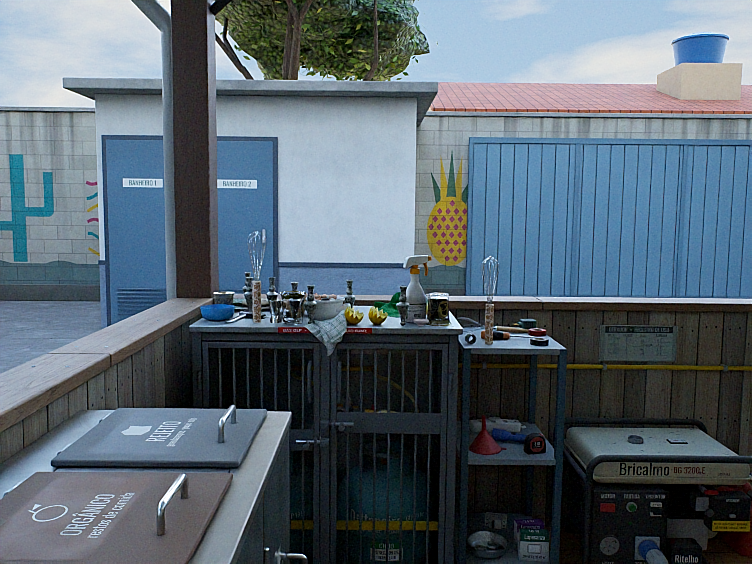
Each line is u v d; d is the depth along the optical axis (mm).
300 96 7187
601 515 2266
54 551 831
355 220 7317
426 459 2722
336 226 7323
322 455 2233
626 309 2704
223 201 7254
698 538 2410
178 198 2664
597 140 9603
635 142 9607
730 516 2267
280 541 1330
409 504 2358
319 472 2242
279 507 1314
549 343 2352
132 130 7217
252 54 12732
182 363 2344
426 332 2172
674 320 2729
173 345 2235
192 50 2608
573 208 9711
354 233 7331
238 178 7230
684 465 2268
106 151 7199
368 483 2397
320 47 12202
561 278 9816
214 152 2736
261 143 7194
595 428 2591
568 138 9600
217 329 2170
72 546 843
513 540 2524
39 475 1066
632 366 2712
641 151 9638
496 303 2700
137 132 7219
